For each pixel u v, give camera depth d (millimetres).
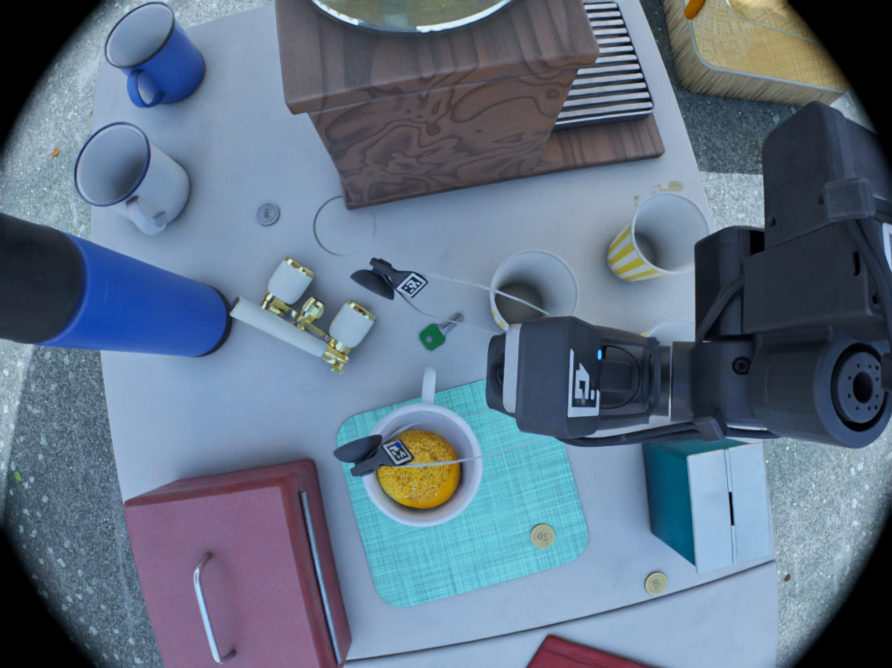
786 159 141
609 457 416
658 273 359
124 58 402
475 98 286
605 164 436
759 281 155
